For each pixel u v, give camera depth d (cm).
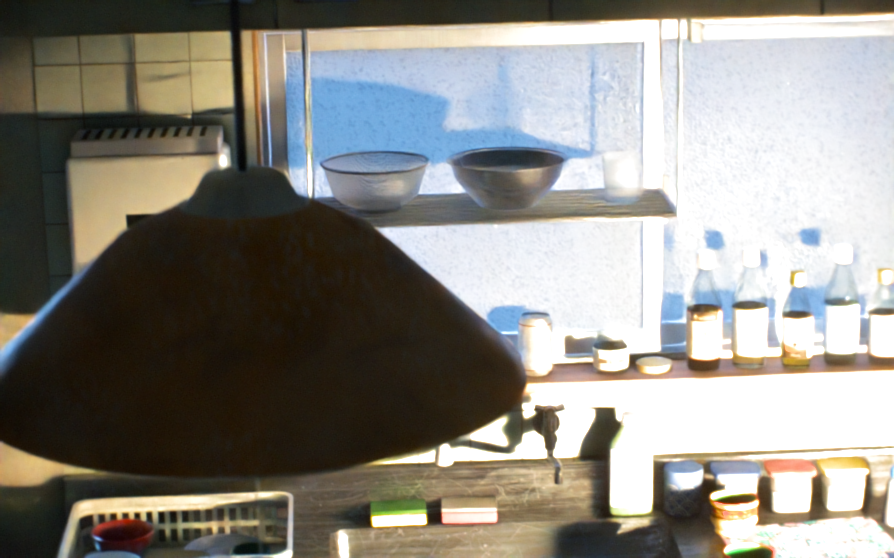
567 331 408.8
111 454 143.6
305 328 148.1
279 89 393.3
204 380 145.2
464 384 151.8
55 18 342.7
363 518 400.5
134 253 154.0
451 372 151.8
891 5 348.3
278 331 147.5
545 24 392.1
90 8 342.5
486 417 151.5
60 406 147.7
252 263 150.4
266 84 392.7
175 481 398.7
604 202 373.6
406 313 153.2
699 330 398.2
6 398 152.1
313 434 143.5
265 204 155.4
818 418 404.1
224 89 382.5
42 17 342.5
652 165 400.3
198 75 381.7
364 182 378.4
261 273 149.9
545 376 400.8
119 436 144.1
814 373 398.7
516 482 401.9
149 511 400.1
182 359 146.4
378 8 344.6
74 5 342.3
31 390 150.6
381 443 144.7
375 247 156.8
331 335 148.3
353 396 146.0
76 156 372.5
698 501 397.4
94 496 398.8
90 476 399.2
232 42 155.6
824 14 348.2
